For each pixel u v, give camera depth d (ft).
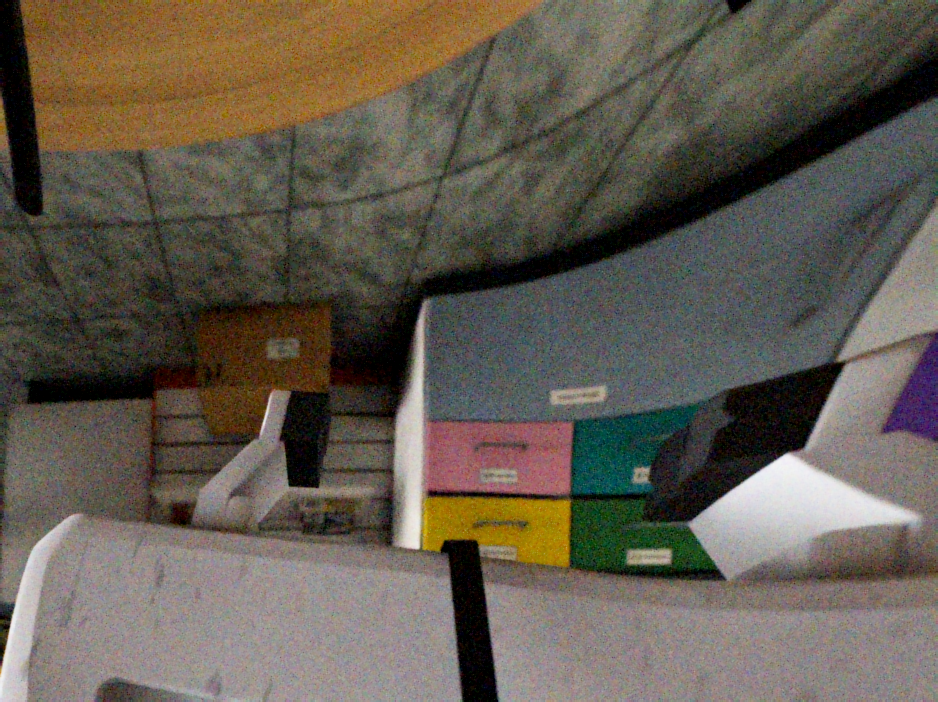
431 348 4.881
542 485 4.751
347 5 0.886
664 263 4.678
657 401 4.648
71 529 0.433
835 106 4.739
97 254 4.948
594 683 0.329
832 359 4.571
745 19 4.195
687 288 4.655
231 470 0.450
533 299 4.777
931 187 4.562
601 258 4.907
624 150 4.462
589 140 4.350
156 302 5.528
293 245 4.759
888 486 0.357
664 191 4.766
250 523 0.439
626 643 0.330
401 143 4.123
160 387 6.722
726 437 0.384
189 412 6.665
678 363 4.641
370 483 6.381
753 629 0.320
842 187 4.600
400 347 6.044
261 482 0.465
